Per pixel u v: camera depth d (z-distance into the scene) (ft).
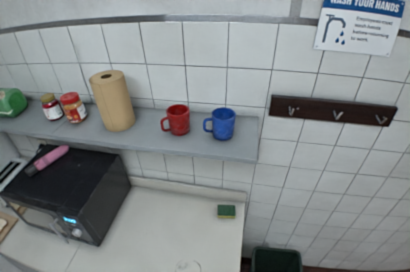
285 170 3.390
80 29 2.609
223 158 2.343
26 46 2.909
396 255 4.385
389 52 2.048
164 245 3.432
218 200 4.065
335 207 3.722
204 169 3.754
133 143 2.532
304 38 2.193
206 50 2.487
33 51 2.941
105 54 2.767
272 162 3.341
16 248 3.318
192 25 2.346
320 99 2.520
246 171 3.577
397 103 2.365
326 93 2.503
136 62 2.755
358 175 3.156
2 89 2.987
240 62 2.493
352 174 3.169
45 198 3.040
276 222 4.314
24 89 3.450
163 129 2.522
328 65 2.303
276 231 4.523
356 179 3.212
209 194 4.051
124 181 4.016
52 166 3.556
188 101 2.966
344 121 2.599
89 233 3.093
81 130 2.768
